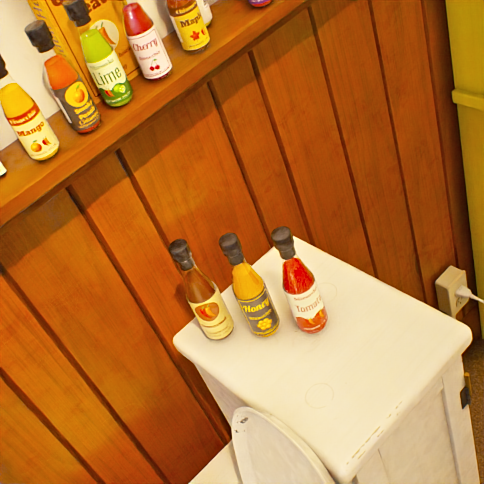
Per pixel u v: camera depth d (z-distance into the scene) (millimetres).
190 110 1053
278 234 865
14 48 864
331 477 832
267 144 1187
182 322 1209
